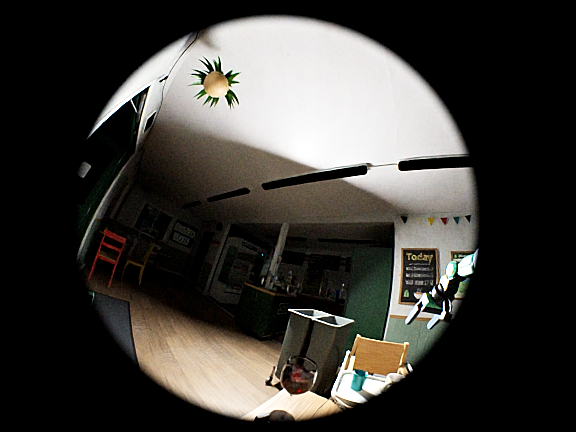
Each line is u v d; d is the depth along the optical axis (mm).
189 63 786
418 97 617
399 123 871
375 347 637
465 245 1122
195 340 1397
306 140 1394
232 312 3122
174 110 1285
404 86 607
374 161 1333
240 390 808
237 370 1096
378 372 535
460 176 921
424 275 1367
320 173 1718
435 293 206
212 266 4041
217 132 1547
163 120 1436
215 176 2494
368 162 1377
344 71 699
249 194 2797
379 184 1596
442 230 1423
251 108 1188
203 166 2282
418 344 1011
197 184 2965
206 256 4469
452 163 822
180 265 4963
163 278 3487
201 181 2794
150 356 768
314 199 2363
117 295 1361
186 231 5263
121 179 1724
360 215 2361
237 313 2482
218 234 4632
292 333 1179
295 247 5748
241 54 726
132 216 3666
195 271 4471
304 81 858
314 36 536
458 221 1289
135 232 3731
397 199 1697
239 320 2380
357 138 1177
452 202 1257
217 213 4466
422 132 825
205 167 2298
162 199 4524
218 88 797
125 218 3474
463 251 1109
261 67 812
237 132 1501
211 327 1952
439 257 1328
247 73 872
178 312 1969
